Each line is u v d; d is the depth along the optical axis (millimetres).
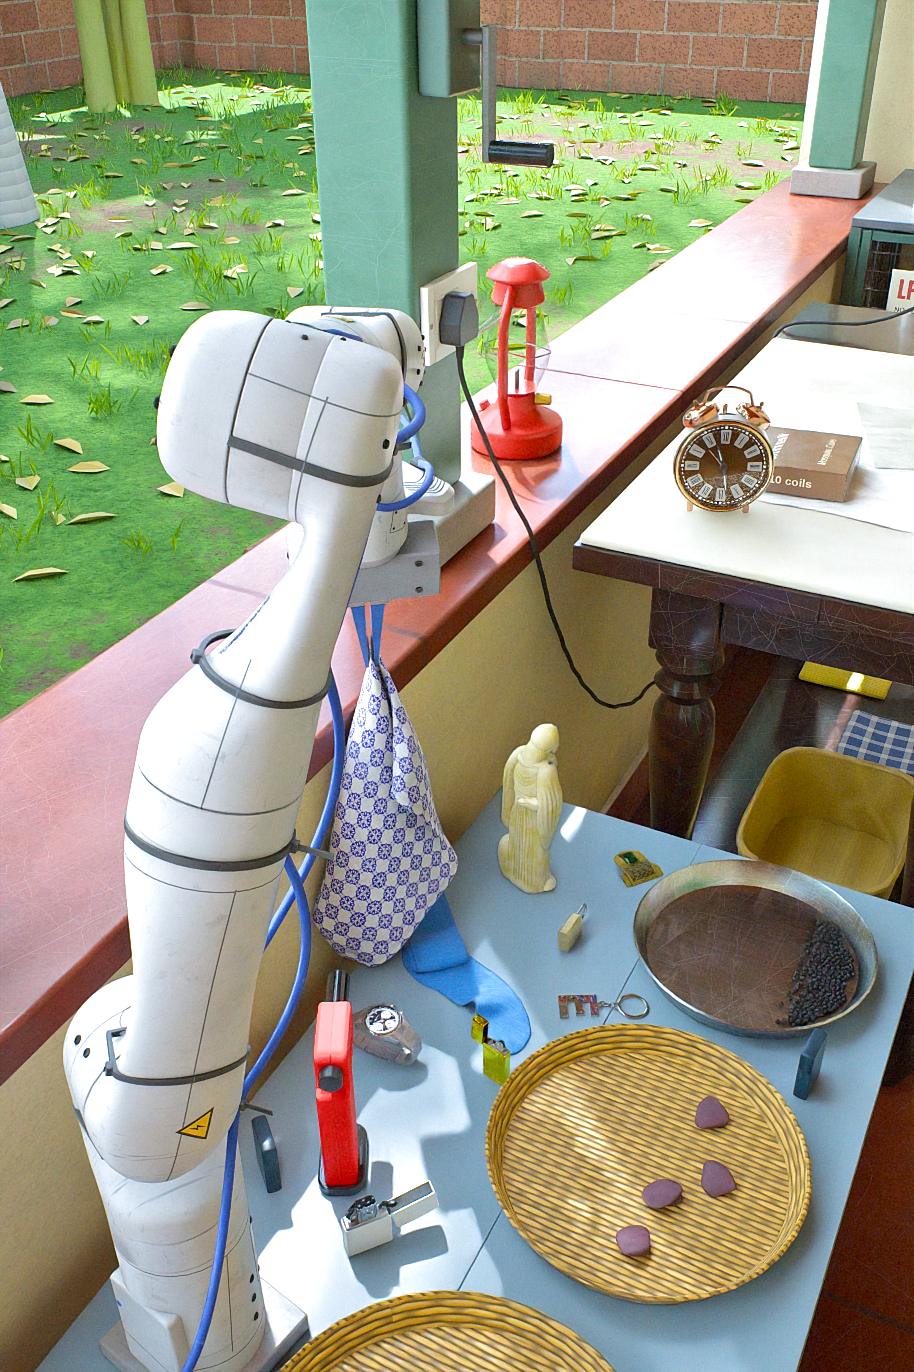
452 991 1236
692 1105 1115
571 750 1902
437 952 1264
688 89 9558
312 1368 913
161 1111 722
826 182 3032
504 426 1676
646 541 1445
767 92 9312
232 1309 870
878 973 1253
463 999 1227
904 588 1343
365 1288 979
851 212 2913
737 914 1319
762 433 1438
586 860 1402
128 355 4443
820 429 1725
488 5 9948
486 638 1497
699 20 9290
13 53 9885
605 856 1407
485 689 1533
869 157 3177
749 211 2933
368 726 1173
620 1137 1088
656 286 2409
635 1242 994
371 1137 1097
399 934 1253
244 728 630
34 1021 886
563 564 1673
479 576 1420
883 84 3084
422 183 1249
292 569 614
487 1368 921
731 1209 1028
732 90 9417
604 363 2033
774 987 1232
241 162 7476
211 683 637
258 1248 1009
